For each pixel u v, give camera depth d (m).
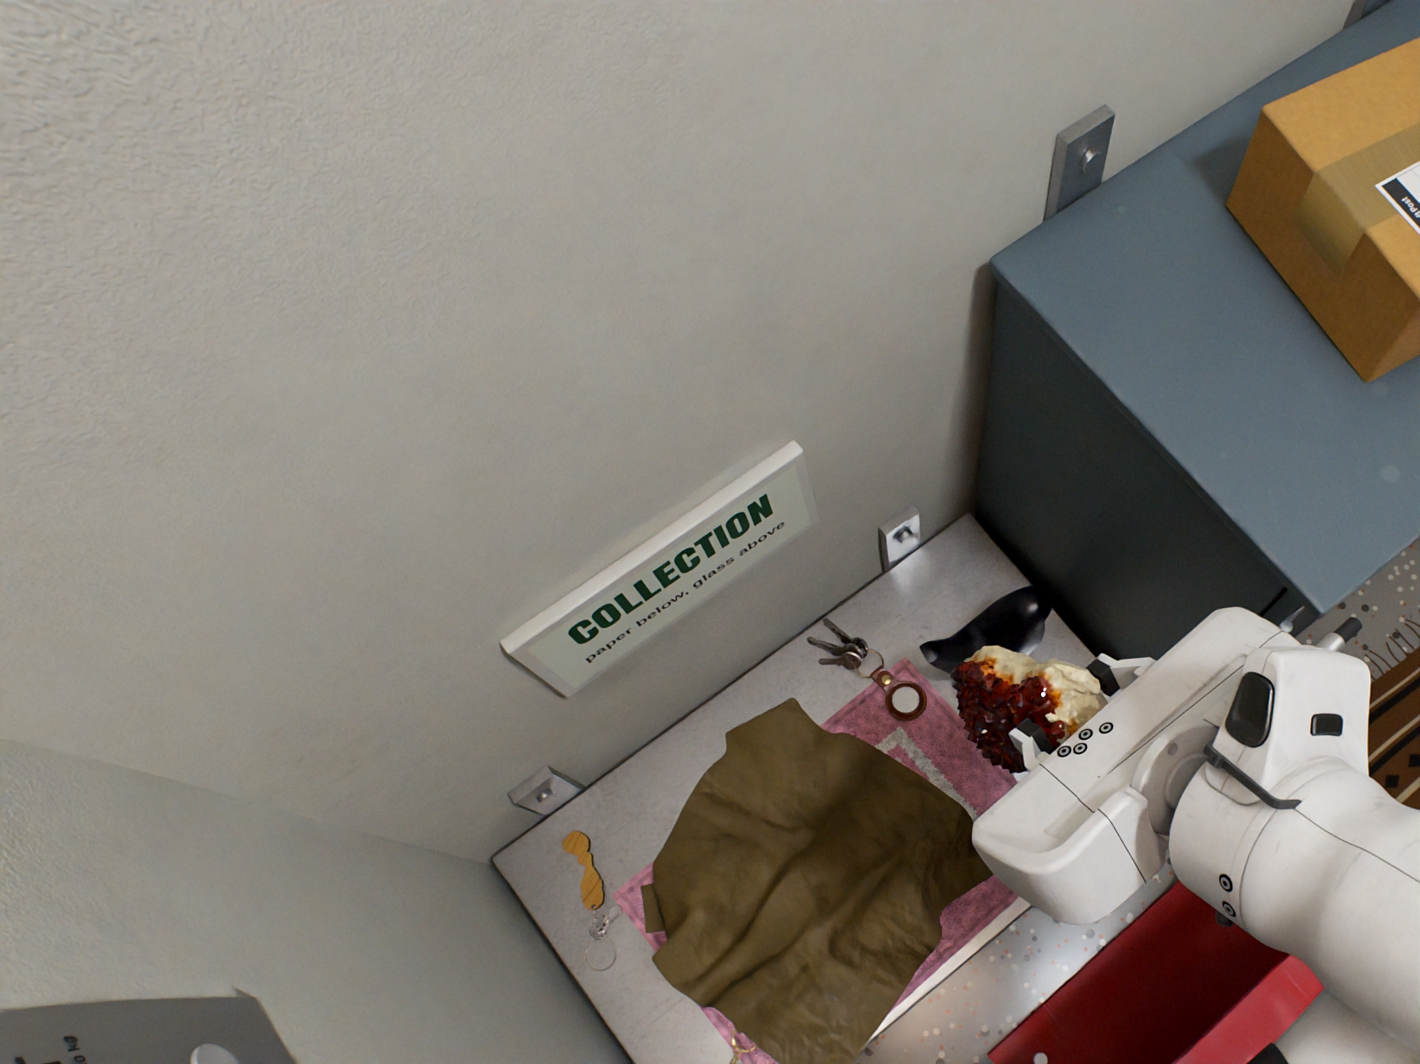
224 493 0.445
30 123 0.303
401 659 0.642
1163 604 0.852
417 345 0.456
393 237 0.403
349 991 0.600
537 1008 0.864
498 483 0.570
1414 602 1.622
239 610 0.509
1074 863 0.505
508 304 0.473
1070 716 0.613
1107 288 0.696
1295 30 0.744
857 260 0.625
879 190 0.585
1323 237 0.642
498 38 0.365
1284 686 0.456
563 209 0.450
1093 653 1.077
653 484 0.673
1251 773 0.459
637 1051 0.931
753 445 0.716
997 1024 1.440
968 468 1.020
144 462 0.405
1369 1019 0.417
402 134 0.370
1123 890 0.530
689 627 0.886
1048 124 0.642
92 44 0.297
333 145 0.356
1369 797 0.445
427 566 0.586
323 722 0.637
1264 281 0.701
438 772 0.794
